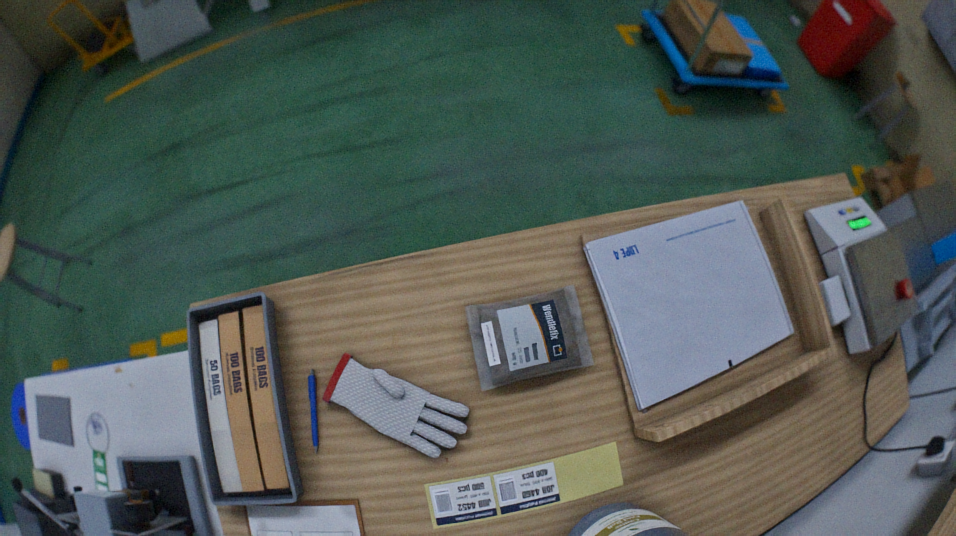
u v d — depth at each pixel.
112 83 2.028
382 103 1.876
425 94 1.895
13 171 1.837
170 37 1.985
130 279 1.584
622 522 0.478
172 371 0.712
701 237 0.691
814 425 0.599
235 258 1.627
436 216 1.695
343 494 0.571
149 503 0.464
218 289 1.583
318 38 2.038
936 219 0.920
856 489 0.498
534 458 0.597
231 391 0.586
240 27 2.110
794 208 0.745
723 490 0.571
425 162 1.774
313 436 0.589
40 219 1.689
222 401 0.589
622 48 2.047
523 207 1.714
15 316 1.477
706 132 1.882
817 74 2.164
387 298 0.670
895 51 1.536
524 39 2.035
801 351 0.635
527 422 0.614
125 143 1.840
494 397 0.625
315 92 1.904
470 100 1.886
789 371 0.546
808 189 0.764
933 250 0.860
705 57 1.667
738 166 1.826
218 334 0.638
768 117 1.956
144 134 1.854
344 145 1.800
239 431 0.567
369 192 1.726
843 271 0.634
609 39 2.067
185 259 1.621
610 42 2.058
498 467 0.592
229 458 0.560
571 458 0.595
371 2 2.140
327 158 1.778
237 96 1.911
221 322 0.620
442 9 2.111
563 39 2.047
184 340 1.508
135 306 1.545
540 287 0.680
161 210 1.698
